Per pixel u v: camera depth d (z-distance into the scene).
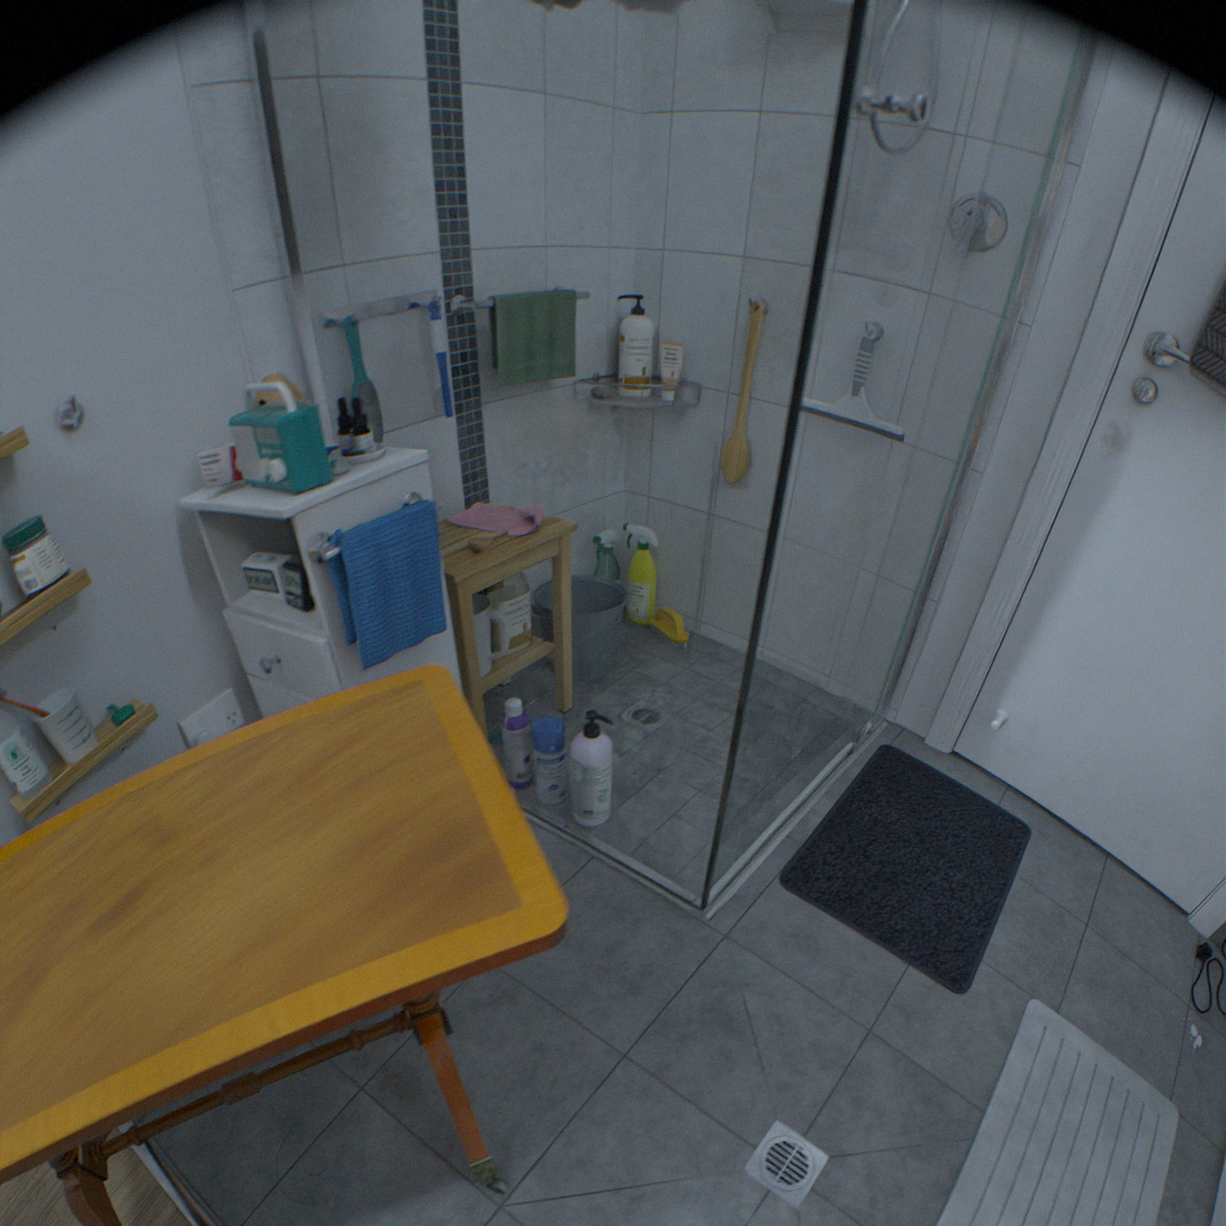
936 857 1.245
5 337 0.291
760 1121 1.001
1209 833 1.084
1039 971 1.150
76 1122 0.414
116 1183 0.915
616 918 1.142
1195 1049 1.105
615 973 1.095
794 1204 0.950
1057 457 0.746
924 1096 1.029
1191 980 1.180
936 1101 1.027
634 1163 0.967
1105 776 1.179
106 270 0.313
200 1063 0.437
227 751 0.581
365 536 0.632
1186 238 0.317
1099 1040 1.095
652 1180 0.958
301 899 0.498
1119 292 0.450
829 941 1.143
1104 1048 1.089
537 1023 1.052
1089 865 1.291
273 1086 0.993
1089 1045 1.078
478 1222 0.924
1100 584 0.888
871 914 1.172
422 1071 1.012
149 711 0.765
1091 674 1.038
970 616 1.119
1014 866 1.258
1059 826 1.337
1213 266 0.327
